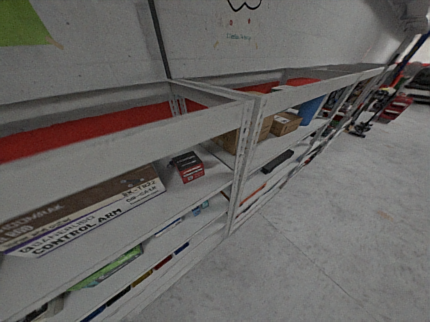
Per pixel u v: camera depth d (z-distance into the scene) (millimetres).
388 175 2319
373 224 1648
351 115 2123
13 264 312
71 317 435
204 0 609
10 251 271
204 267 1350
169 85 686
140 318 1068
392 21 2573
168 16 568
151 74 663
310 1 994
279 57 1166
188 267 1299
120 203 391
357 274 1266
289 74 1212
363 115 4674
